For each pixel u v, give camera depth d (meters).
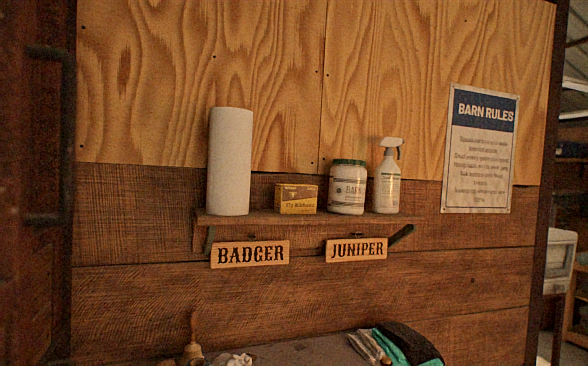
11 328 0.401
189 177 0.940
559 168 3.460
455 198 1.297
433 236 1.275
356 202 0.964
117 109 0.864
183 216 0.941
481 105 1.313
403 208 1.216
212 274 0.980
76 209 0.846
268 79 1.002
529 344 1.514
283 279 1.063
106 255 0.877
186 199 0.941
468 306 1.365
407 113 1.192
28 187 0.421
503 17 1.328
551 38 1.437
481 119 1.318
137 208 0.897
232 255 0.935
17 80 0.388
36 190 0.701
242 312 1.021
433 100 1.230
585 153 3.165
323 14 1.051
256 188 1.013
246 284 1.020
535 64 1.412
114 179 0.872
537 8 1.394
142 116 0.886
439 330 1.317
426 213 1.256
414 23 1.177
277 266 1.052
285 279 1.065
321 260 1.107
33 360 0.699
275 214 0.896
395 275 1.220
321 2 1.046
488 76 1.320
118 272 0.890
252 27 0.974
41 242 0.703
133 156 0.884
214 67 0.943
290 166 1.045
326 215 0.933
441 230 1.288
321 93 1.067
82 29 0.825
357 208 0.968
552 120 1.469
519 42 1.369
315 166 1.076
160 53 0.891
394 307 1.228
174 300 0.946
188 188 0.941
